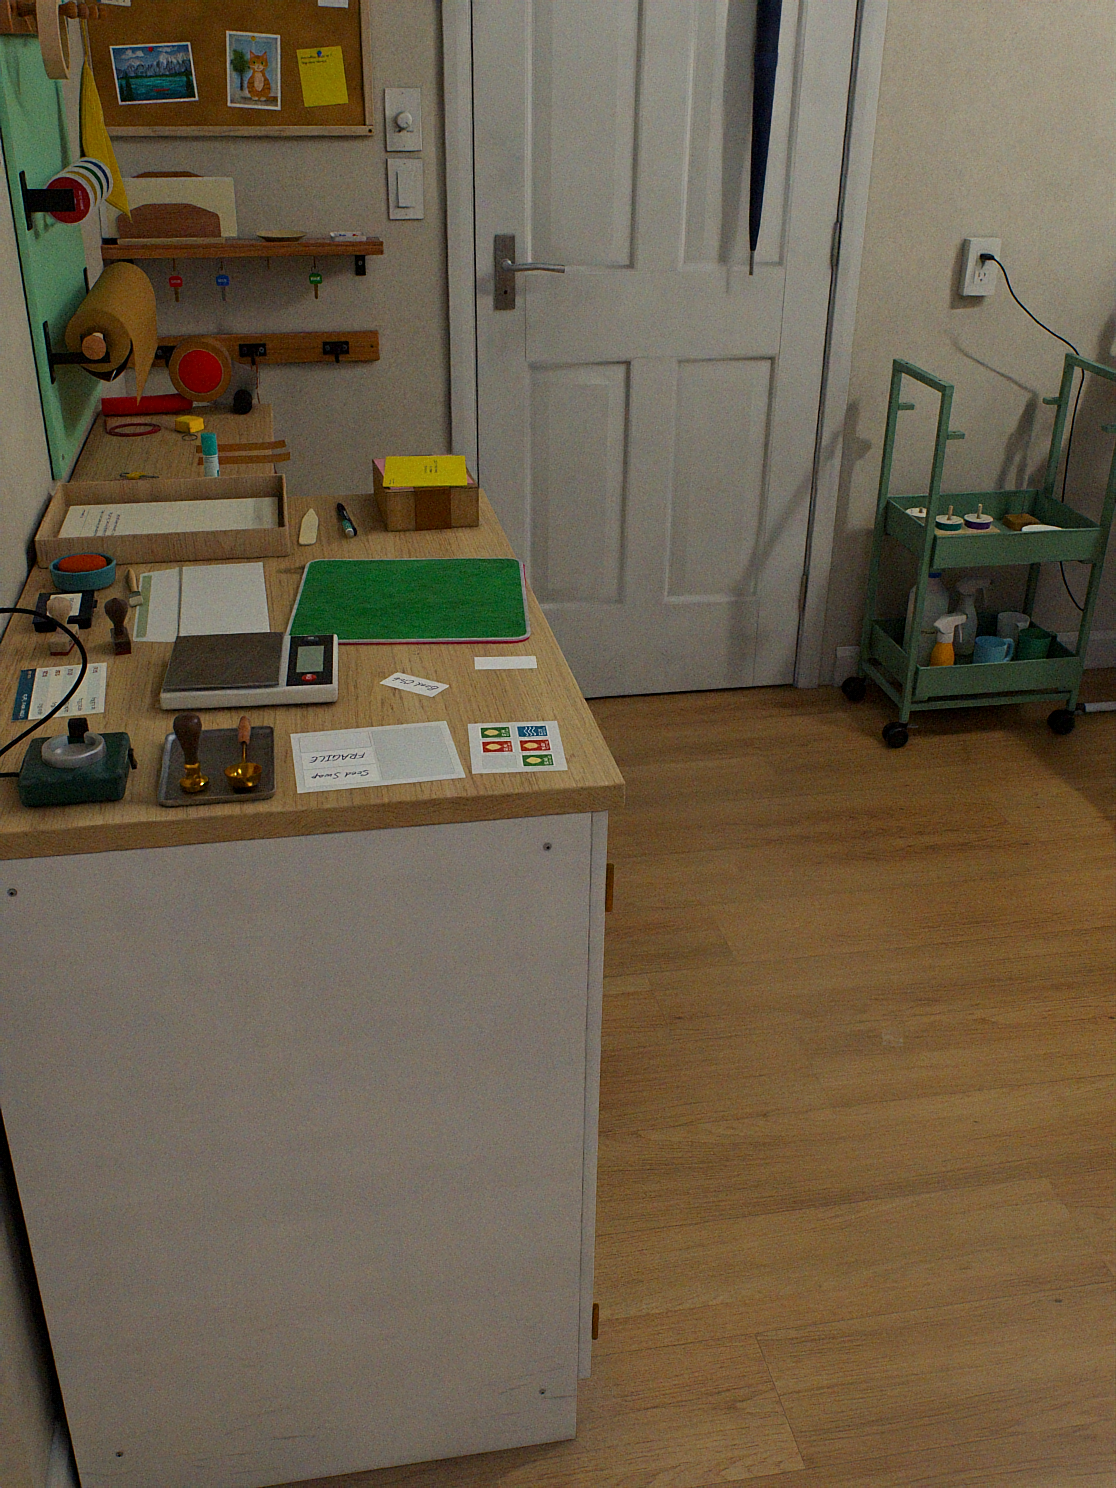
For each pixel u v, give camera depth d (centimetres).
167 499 196.7
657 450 319.3
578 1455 161.6
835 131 295.2
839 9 284.9
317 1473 158.3
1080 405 332.4
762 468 326.8
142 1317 143.4
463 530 188.3
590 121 286.3
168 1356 146.5
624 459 319.8
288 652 145.5
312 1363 150.6
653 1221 193.5
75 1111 130.7
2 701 139.4
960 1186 199.8
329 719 136.3
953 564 304.1
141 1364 146.3
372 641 152.8
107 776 119.8
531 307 300.3
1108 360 328.6
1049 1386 170.3
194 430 233.3
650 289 303.0
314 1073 133.6
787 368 316.1
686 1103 214.9
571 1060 138.4
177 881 121.9
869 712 339.6
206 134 273.0
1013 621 338.8
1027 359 325.0
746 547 334.5
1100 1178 201.4
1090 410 333.4
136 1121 132.5
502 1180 143.8
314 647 146.5
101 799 120.6
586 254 298.2
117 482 194.4
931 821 292.6
